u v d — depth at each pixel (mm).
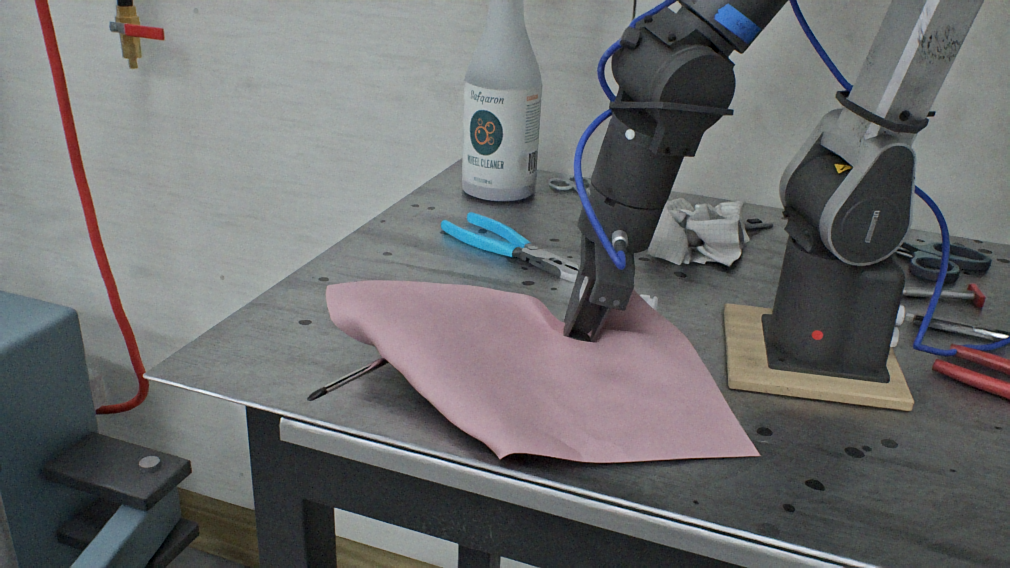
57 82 1194
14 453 1283
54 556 1395
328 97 1272
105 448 1377
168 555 1356
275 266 1422
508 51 992
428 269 885
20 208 1566
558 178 1127
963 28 627
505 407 646
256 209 1392
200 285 1492
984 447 657
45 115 1464
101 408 1543
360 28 1214
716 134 1107
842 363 725
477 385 660
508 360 716
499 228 964
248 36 1278
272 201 1376
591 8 1099
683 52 603
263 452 755
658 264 920
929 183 1045
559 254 931
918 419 686
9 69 1452
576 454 619
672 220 899
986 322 836
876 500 597
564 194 1091
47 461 1344
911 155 642
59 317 1318
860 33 1009
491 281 867
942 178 1038
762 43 1048
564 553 670
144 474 1326
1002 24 959
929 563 546
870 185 648
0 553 966
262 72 1293
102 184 1480
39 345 1287
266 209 1385
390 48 1211
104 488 1301
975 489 612
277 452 749
